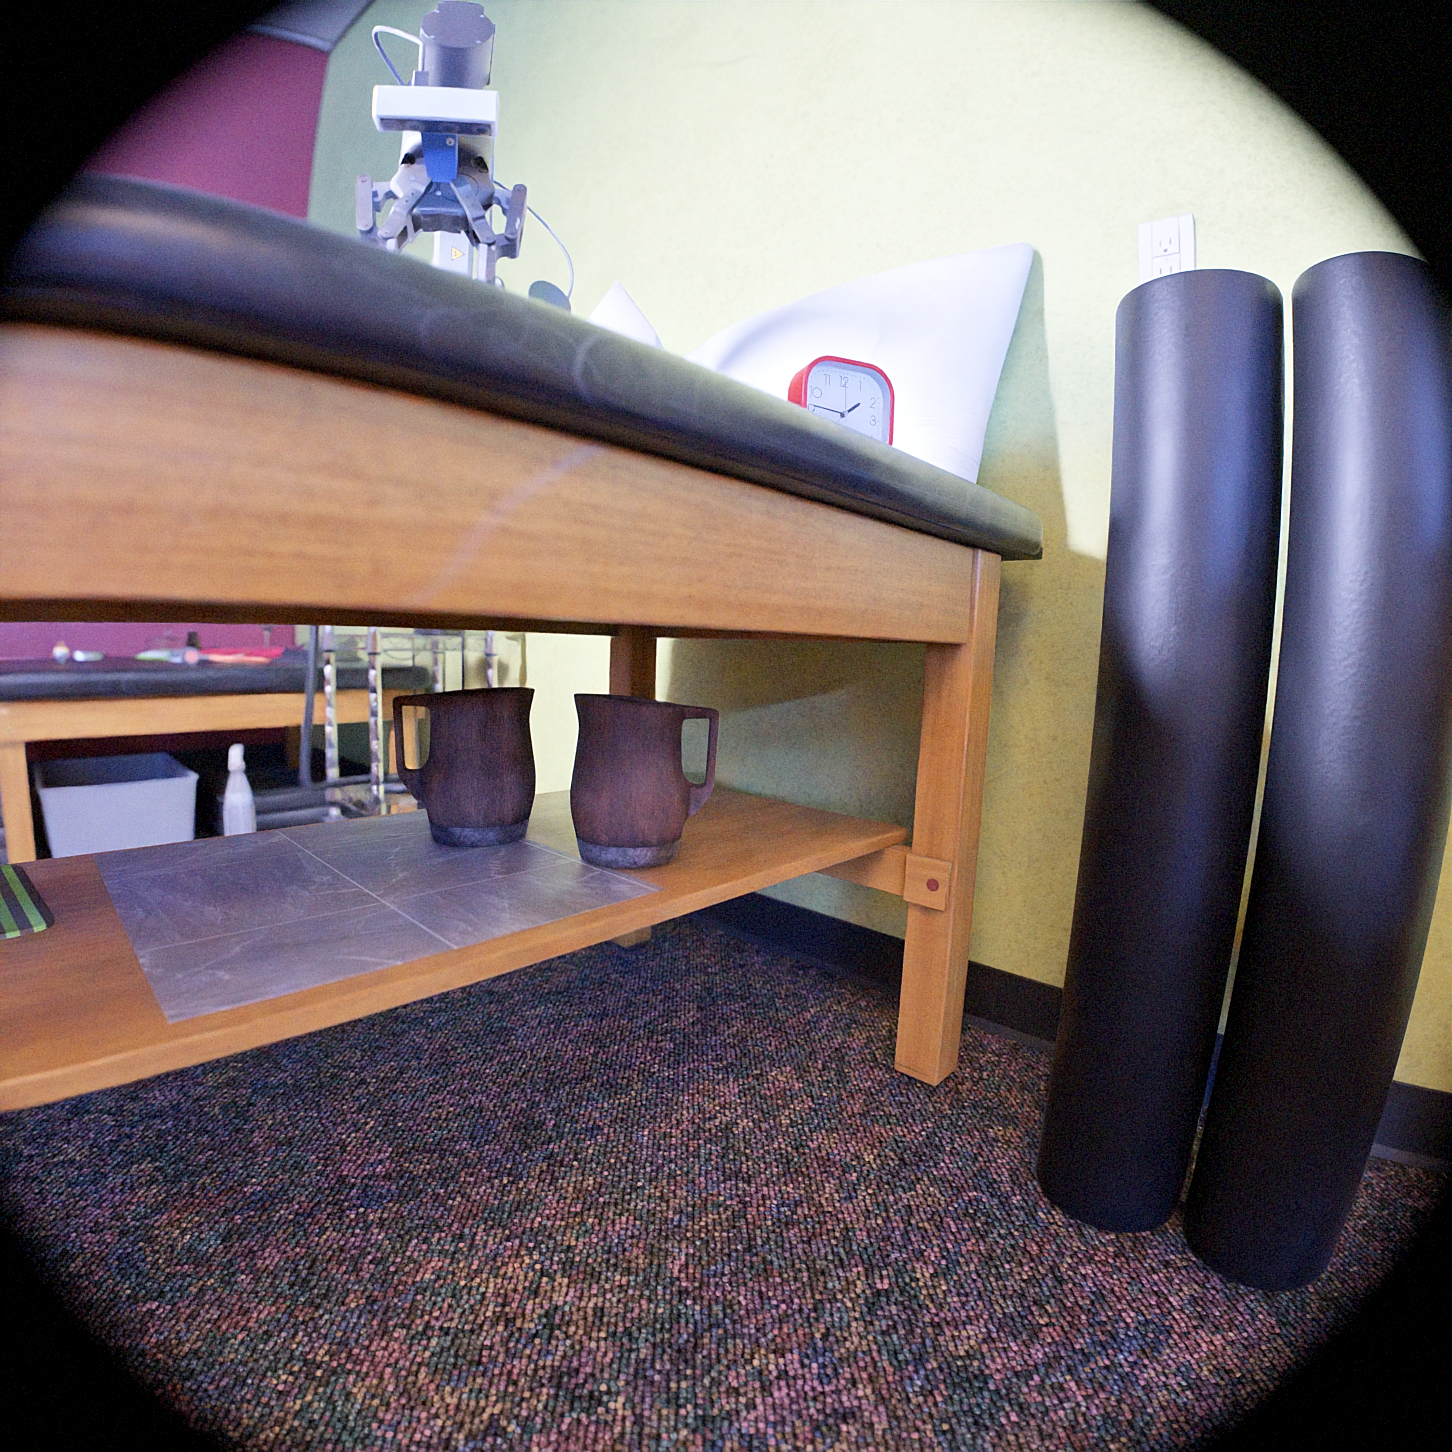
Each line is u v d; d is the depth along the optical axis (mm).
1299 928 571
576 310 1682
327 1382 496
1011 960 1089
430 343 340
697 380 466
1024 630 1043
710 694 1475
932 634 815
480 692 907
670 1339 571
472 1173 764
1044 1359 544
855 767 1254
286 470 338
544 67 1721
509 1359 541
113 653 2667
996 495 817
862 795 1248
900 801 1200
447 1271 627
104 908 589
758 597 596
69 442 271
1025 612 1040
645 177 1496
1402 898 524
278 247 283
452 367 355
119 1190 665
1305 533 566
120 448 286
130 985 460
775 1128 868
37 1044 374
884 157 1118
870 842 939
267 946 540
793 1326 587
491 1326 572
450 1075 948
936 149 1056
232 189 2689
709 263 1392
